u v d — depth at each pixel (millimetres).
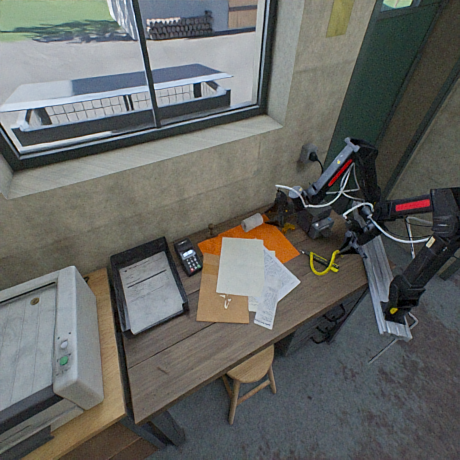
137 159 897
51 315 730
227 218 1259
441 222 634
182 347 831
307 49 907
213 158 996
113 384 760
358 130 1739
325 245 1132
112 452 905
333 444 1258
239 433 1287
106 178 839
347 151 952
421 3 1345
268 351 1121
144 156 911
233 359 803
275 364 1506
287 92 988
